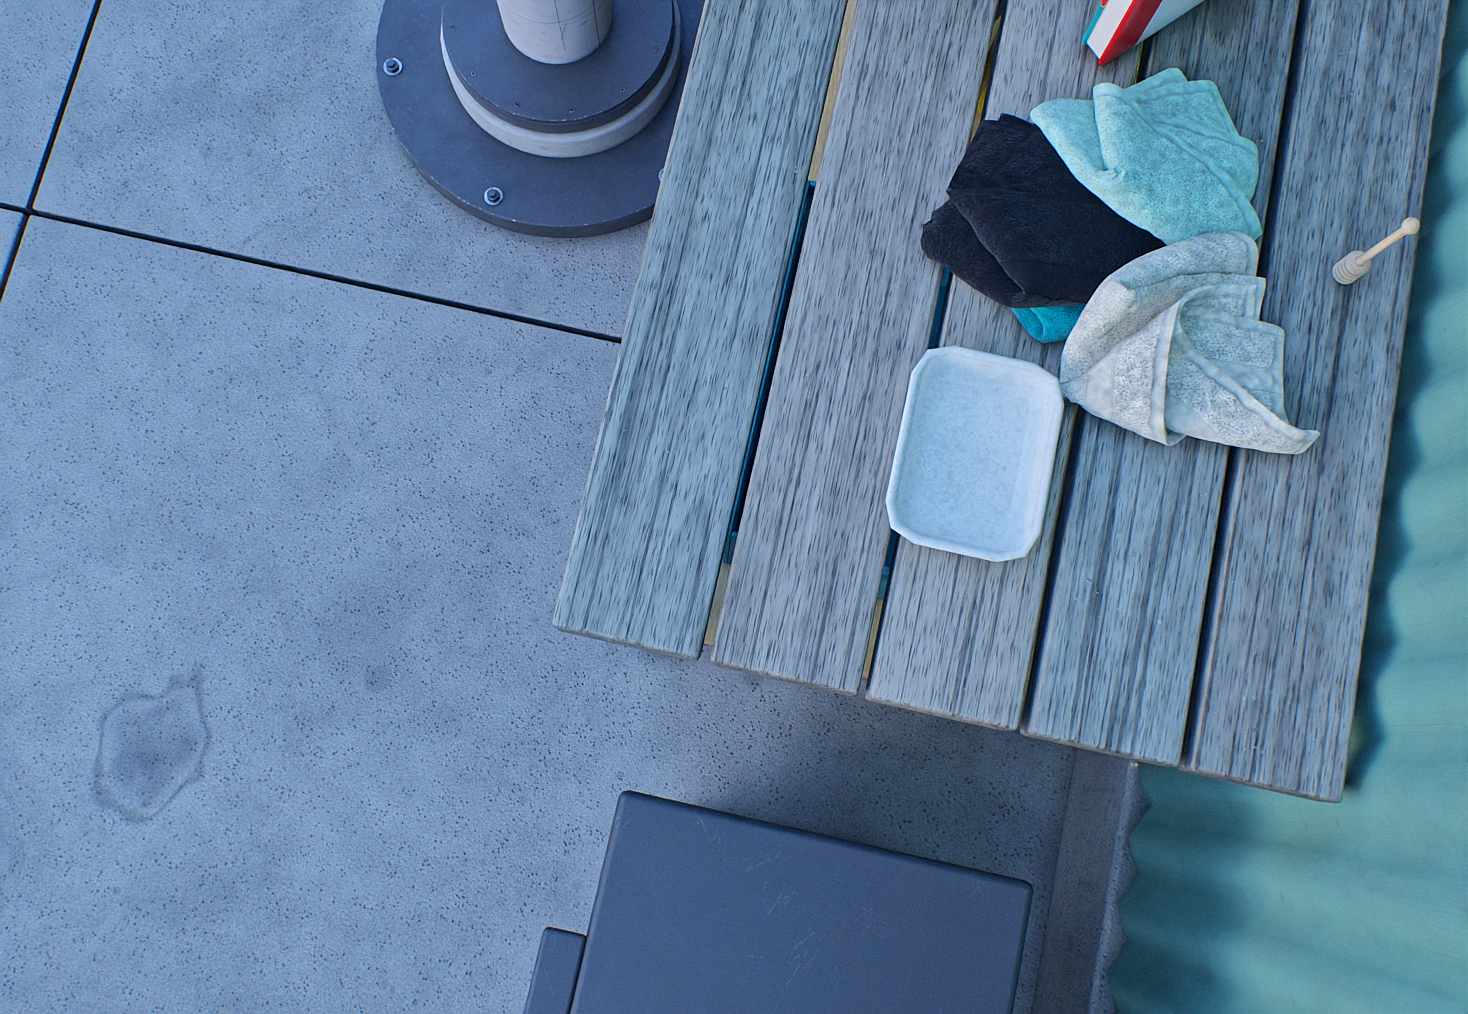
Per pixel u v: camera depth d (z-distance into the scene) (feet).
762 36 3.766
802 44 3.763
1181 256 3.458
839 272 3.643
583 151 6.283
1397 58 3.777
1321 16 3.798
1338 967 3.392
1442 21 3.799
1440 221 3.742
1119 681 3.452
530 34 5.857
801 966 3.812
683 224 3.663
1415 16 3.801
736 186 3.685
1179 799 4.799
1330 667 3.465
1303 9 3.856
